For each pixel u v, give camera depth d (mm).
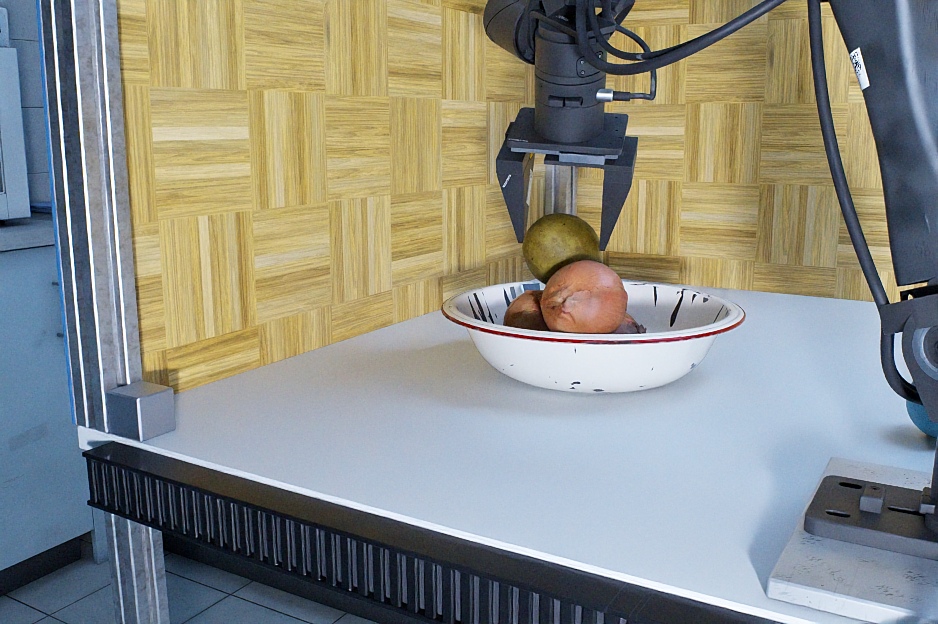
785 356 933
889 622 417
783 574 449
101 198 670
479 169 1235
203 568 2275
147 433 681
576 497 577
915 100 463
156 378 783
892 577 444
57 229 684
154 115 752
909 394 509
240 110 838
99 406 694
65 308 697
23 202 2112
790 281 1282
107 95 665
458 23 1151
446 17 1125
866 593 429
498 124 1268
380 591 529
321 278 966
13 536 2059
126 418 682
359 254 1020
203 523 605
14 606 2074
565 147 767
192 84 784
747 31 1253
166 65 757
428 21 1091
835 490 529
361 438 689
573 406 767
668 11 1307
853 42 489
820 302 1224
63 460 2164
